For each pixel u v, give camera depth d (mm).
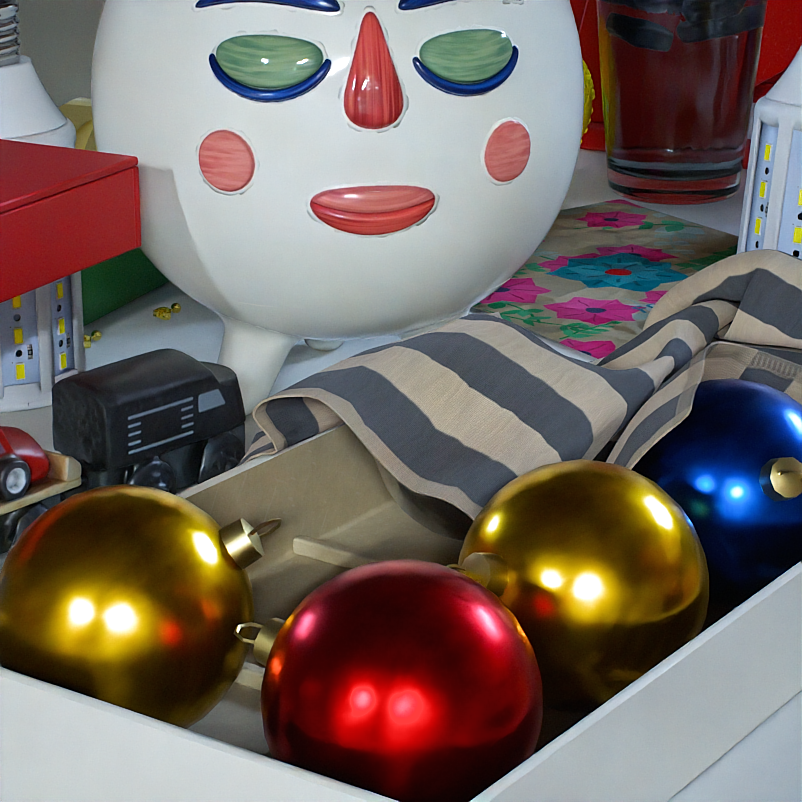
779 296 680
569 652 524
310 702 469
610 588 521
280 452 636
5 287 646
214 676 519
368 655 466
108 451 658
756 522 580
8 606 517
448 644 468
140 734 483
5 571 523
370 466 674
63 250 667
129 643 505
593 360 802
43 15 3334
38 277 659
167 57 704
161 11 707
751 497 579
